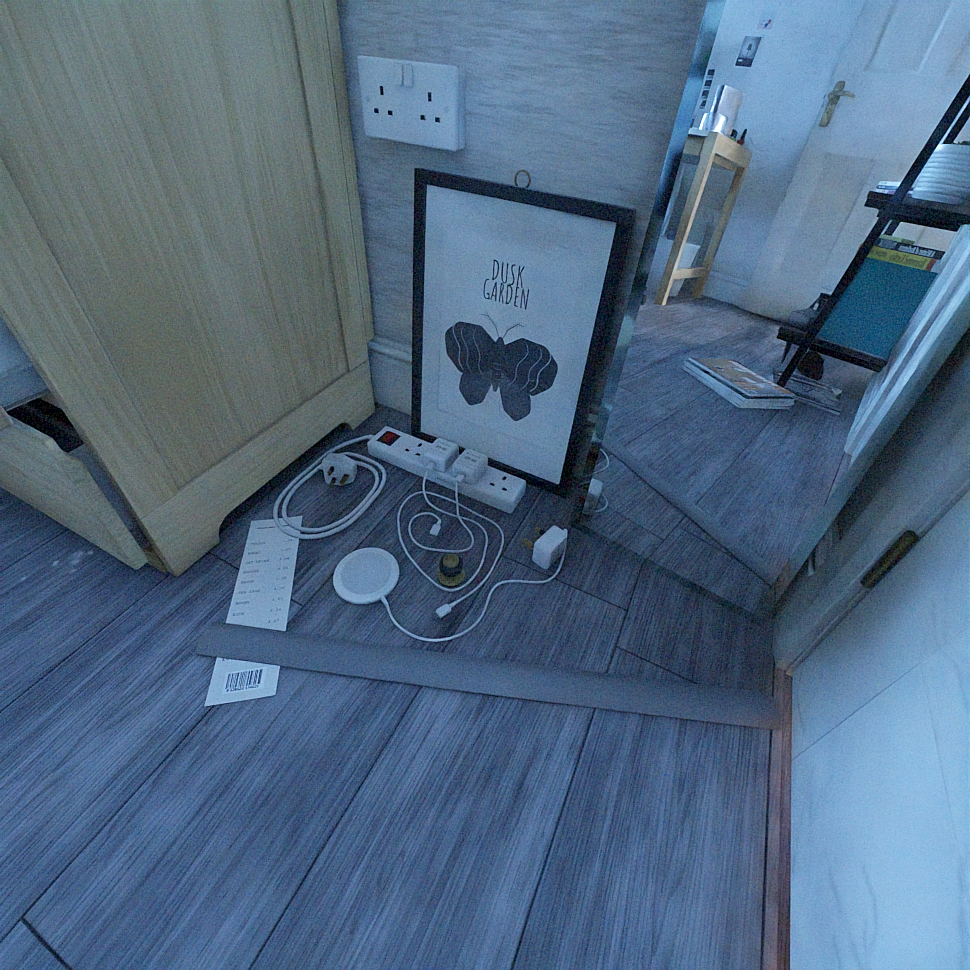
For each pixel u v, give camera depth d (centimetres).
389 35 59.4
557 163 59.2
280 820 45.8
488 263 68.0
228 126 51.8
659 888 44.0
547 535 69.2
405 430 91.6
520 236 64.1
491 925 41.4
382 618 62.4
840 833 39.3
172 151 47.7
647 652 61.4
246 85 52.2
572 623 63.8
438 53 58.1
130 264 47.6
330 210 67.8
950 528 39.2
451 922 41.4
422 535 73.1
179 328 54.2
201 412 60.3
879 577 46.3
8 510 71.0
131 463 53.6
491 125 60.1
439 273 71.9
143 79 43.8
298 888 42.4
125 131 43.8
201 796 46.8
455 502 78.3
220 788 47.4
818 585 55.7
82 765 48.0
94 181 42.9
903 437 51.6
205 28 46.9
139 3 41.8
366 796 47.7
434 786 48.8
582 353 68.2
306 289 69.4
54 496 55.8
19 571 63.6
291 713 53.0
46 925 39.5
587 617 64.6
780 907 43.7
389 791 48.2
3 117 36.6
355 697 54.8
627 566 71.4
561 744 52.6
